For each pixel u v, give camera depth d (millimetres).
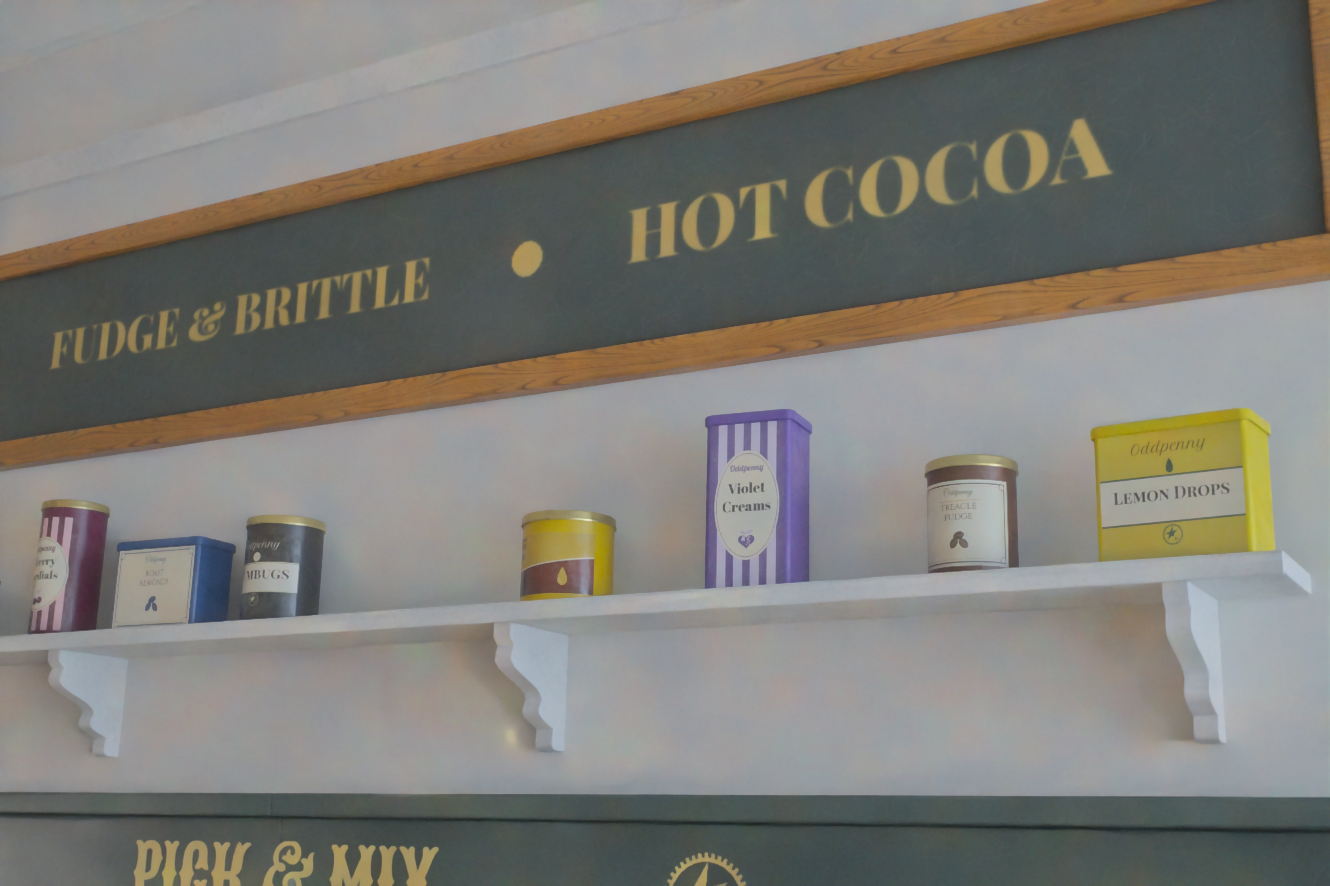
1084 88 2149
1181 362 2021
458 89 2751
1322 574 1882
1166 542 1850
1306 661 1870
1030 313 2100
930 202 2227
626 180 2502
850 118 2322
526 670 2290
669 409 2391
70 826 2735
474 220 2642
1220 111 2048
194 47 3130
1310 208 1964
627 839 2192
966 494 1976
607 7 2585
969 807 1938
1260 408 1959
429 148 2755
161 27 3196
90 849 2700
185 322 2941
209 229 2946
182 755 2732
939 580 1933
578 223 2531
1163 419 1880
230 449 2836
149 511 2905
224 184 2999
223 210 2931
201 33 3129
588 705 2348
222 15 3109
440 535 2556
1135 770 1939
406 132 2791
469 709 2453
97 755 2797
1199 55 2078
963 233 2192
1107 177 2105
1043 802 1895
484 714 2437
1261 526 1820
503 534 2494
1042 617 2038
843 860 2030
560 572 2248
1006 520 1977
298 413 2724
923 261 2213
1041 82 2183
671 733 2269
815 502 2235
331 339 2746
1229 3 2073
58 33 3325
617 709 2322
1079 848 1887
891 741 2103
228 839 2551
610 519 2301
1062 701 2002
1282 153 1996
